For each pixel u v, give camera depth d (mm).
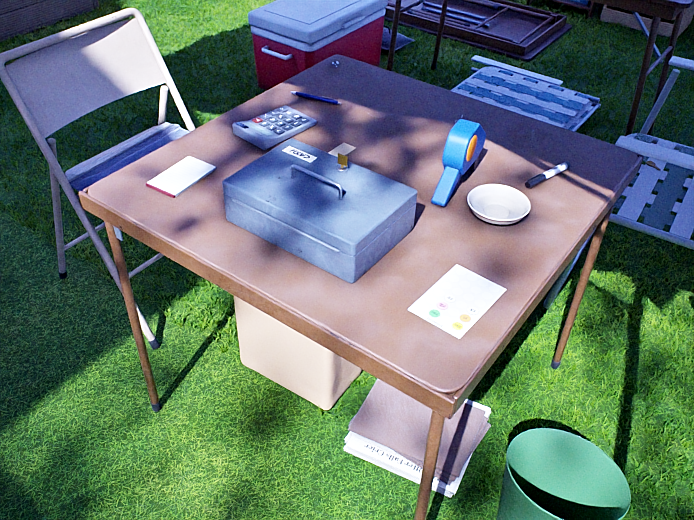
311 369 1754
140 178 1395
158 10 3974
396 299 1136
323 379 1741
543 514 1317
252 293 1157
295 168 1228
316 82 1746
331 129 1564
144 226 1276
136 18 1946
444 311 1115
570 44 3715
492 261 1216
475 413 1783
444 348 1054
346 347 1070
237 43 3644
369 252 1162
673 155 1624
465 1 4098
